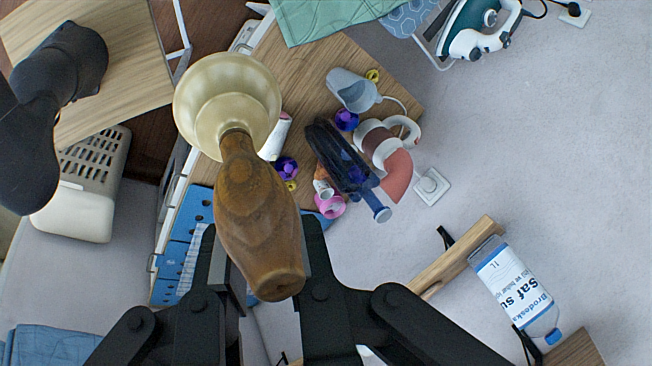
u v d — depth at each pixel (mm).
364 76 551
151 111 1093
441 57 589
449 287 555
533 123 484
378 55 934
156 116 1124
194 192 558
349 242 823
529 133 489
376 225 763
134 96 455
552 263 396
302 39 434
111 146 901
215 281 64
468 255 435
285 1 368
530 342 373
